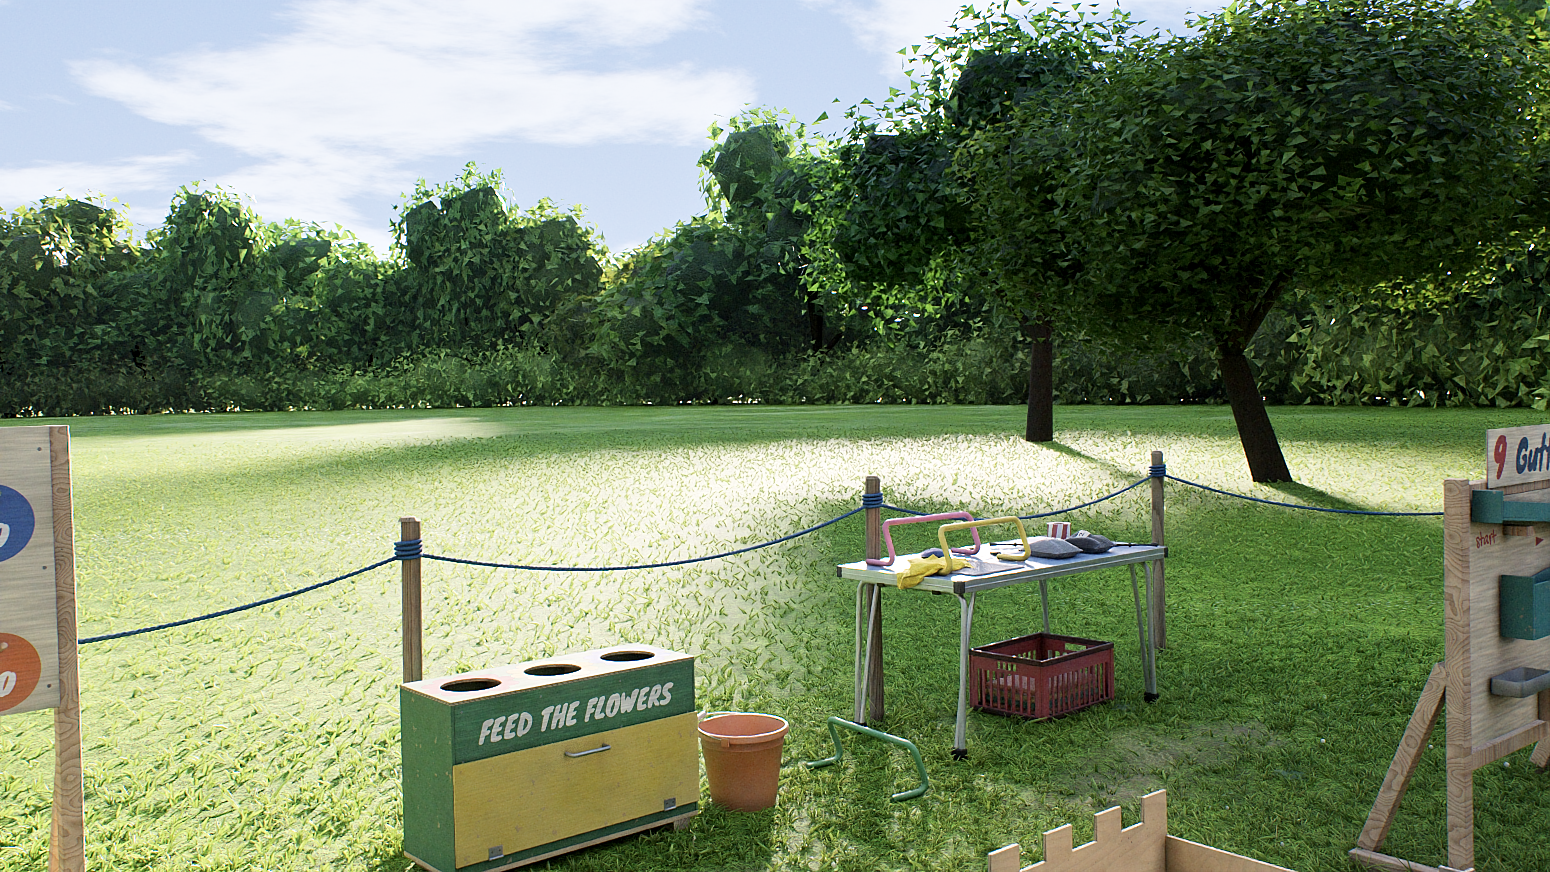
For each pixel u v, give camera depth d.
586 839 3.683
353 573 3.681
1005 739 4.781
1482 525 3.397
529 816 3.552
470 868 3.456
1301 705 5.189
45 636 2.948
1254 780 4.251
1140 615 5.223
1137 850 2.623
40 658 2.942
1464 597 3.308
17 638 2.913
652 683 3.819
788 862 3.608
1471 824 3.345
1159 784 4.226
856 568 4.820
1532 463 3.594
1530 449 3.584
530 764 3.552
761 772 4.030
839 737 4.855
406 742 3.618
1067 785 4.232
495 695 3.493
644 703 3.802
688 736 3.892
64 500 2.978
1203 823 3.855
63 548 2.978
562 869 3.600
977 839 3.755
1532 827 3.789
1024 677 5.263
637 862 3.637
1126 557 5.055
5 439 2.893
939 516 4.990
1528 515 3.397
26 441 2.918
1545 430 3.647
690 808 3.915
